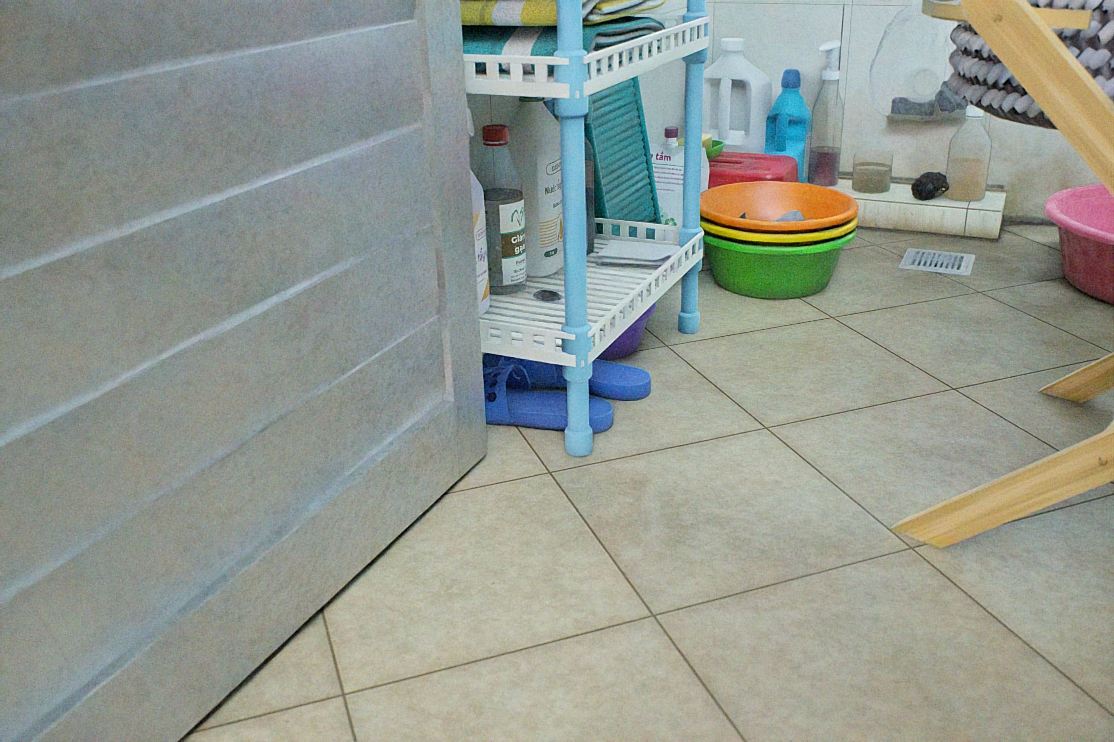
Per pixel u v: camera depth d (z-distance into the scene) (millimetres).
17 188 649
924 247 2038
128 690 789
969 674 915
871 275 1894
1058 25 852
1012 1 852
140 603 801
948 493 1195
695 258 1584
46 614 719
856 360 1547
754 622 991
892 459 1271
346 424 1020
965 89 1009
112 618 776
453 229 1132
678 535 1132
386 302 1052
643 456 1296
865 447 1301
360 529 1053
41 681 723
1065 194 1886
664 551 1105
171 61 753
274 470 928
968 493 1058
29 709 717
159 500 803
